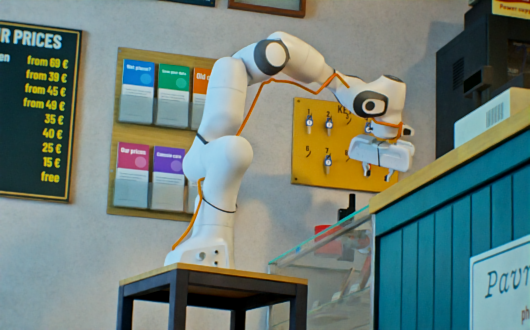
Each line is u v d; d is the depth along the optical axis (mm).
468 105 4419
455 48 4576
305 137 4523
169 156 4367
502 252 2673
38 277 4185
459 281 2885
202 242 3592
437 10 4791
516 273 2602
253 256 4395
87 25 4417
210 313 4312
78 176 4294
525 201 2617
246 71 3812
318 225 4234
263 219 4433
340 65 4637
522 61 4427
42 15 4382
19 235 4199
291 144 4520
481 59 4353
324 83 4059
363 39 4684
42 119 4285
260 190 4453
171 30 4495
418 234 3152
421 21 4763
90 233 4263
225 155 3608
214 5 4543
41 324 4155
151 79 4406
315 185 4496
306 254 4112
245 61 3807
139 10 4479
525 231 2603
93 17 4429
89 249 4250
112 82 4397
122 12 4461
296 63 3890
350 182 4531
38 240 4212
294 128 4519
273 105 4534
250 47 3810
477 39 4401
